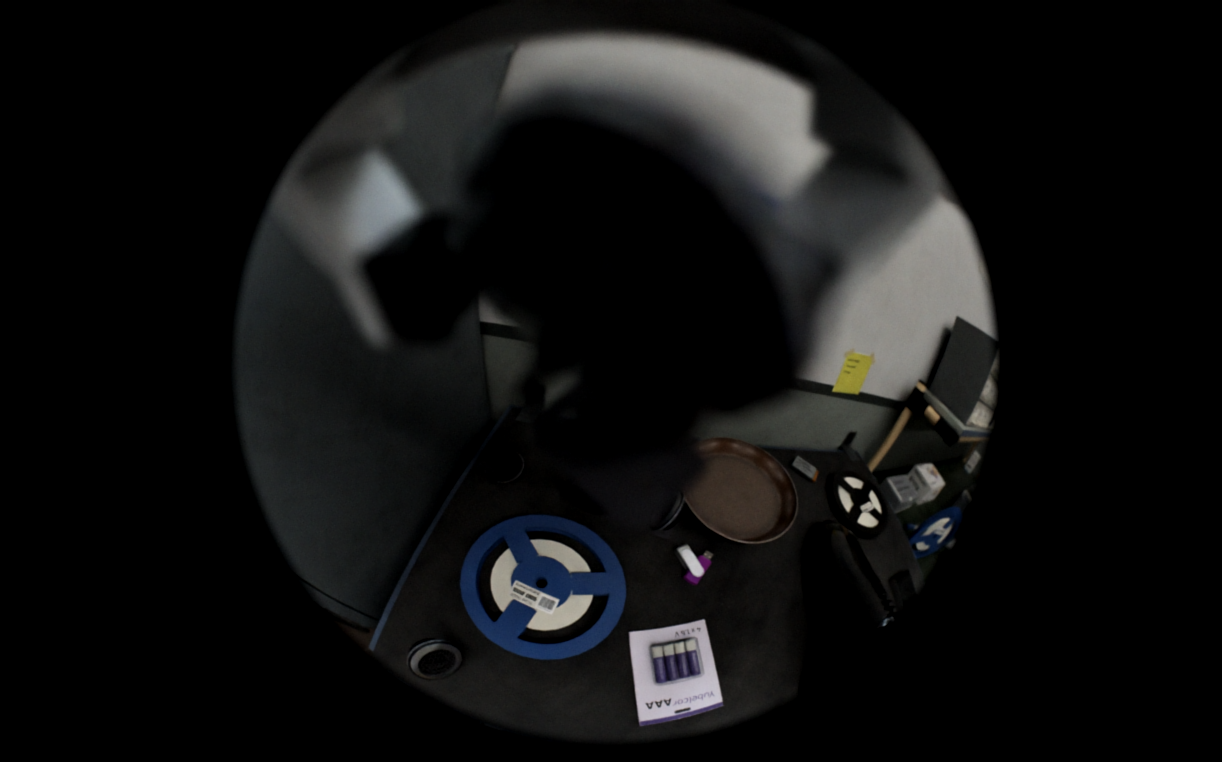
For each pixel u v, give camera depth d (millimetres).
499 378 473
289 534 57
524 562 218
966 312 228
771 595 194
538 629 154
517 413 453
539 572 211
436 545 210
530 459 367
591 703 89
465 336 370
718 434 476
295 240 73
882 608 70
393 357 224
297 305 92
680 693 98
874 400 398
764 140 240
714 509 317
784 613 167
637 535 281
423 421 289
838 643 79
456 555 209
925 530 184
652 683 112
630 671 126
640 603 200
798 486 359
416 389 270
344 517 135
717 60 180
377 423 203
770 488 351
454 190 248
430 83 113
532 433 62
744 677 102
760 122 226
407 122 124
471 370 405
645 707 85
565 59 203
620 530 285
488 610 163
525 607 171
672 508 265
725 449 422
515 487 317
